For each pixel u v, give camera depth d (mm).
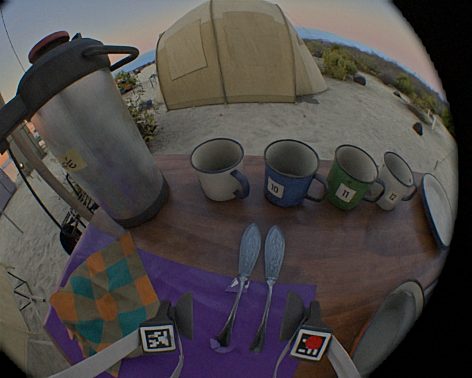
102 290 203
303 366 63
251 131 1680
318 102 1879
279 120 1720
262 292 165
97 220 330
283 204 238
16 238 1465
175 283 202
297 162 257
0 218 2474
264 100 2136
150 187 274
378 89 2076
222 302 169
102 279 220
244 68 1901
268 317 138
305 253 182
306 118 1635
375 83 2451
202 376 91
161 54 2176
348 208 190
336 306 108
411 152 694
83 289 177
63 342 111
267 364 87
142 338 53
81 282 188
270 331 123
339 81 2554
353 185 160
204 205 291
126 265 233
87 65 126
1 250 1333
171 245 250
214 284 190
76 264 247
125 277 215
